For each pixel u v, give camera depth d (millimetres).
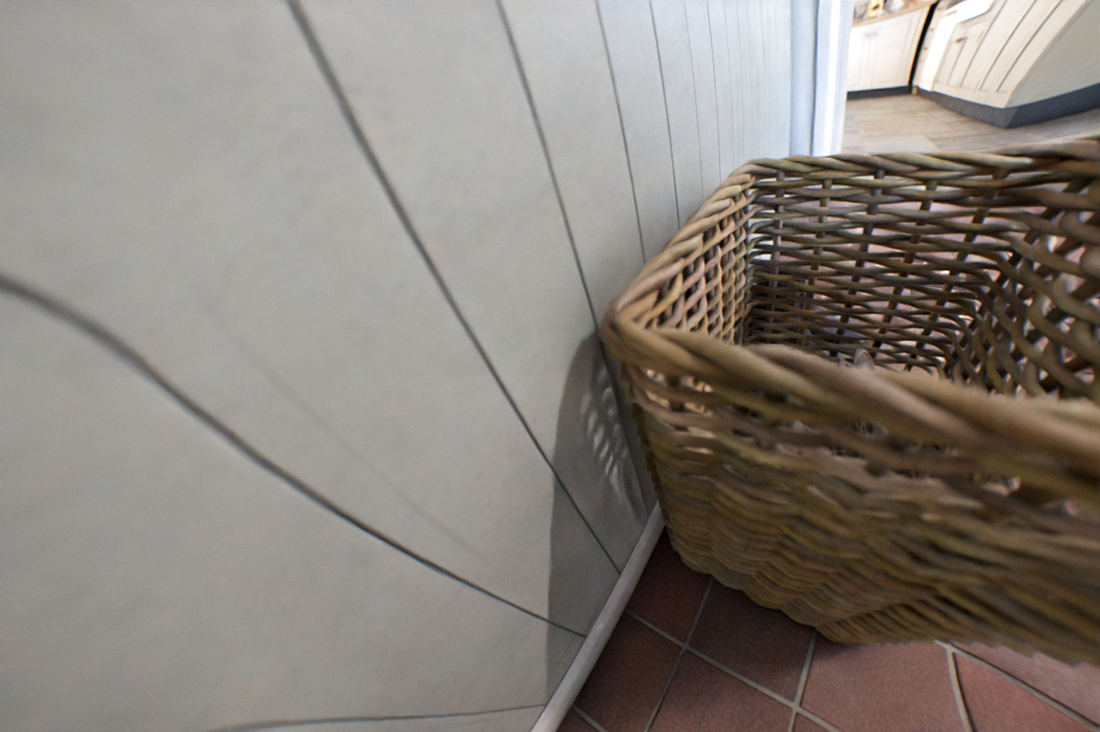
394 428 132
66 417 57
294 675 107
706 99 352
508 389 184
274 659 100
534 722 320
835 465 150
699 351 157
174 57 59
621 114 219
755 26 516
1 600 57
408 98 108
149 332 66
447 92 119
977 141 1450
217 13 62
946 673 283
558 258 196
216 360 80
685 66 290
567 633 331
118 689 70
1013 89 1393
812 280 433
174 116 61
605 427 294
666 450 240
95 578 63
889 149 1677
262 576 96
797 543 231
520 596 238
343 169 98
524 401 197
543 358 204
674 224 335
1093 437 73
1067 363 180
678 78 282
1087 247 193
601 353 261
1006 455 92
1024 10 1488
